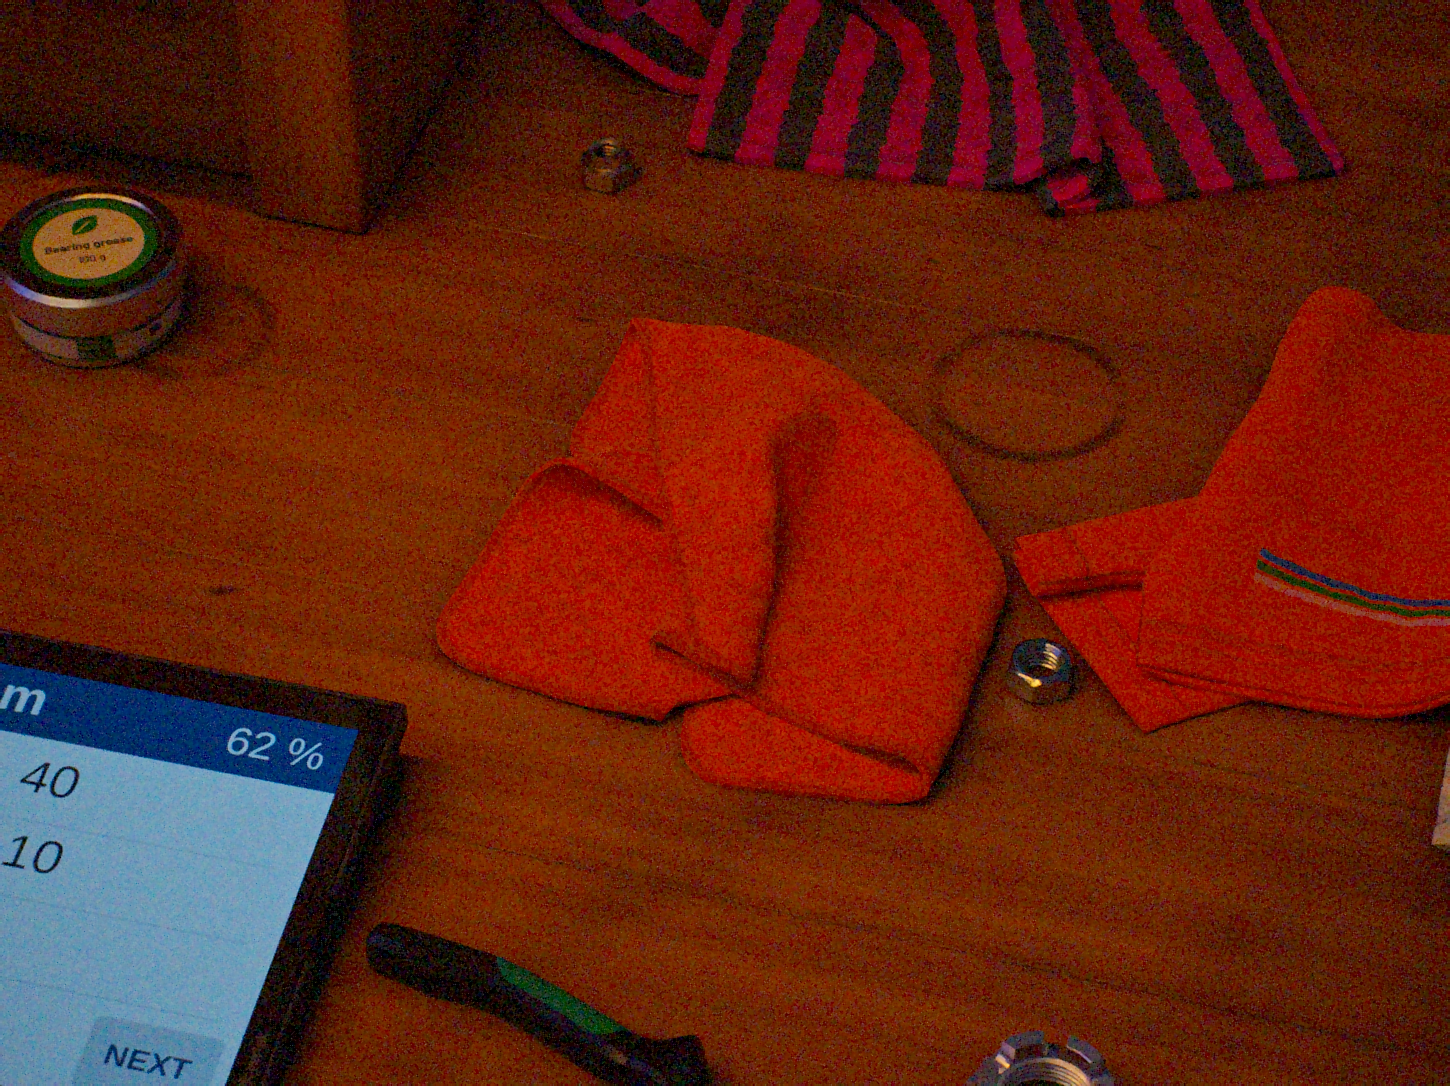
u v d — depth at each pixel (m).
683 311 1.392
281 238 1.421
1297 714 1.246
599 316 1.390
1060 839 1.204
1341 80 1.500
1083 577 1.272
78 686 1.208
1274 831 1.208
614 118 1.477
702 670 1.243
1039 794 1.218
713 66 1.466
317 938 1.152
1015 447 1.340
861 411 1.324
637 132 1.471
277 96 1.385
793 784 1.217
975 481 1.327
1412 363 1.359
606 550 1.295
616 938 1.172
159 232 1.369
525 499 1.304
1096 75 1.494
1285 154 1.459
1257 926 1.179
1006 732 1.238
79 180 1.445
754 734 1.233
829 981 1.161
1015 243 1.423
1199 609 1.260
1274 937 1.176
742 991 1.158
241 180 1.446
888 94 1.478
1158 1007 1.155
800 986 1.159
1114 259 1.417
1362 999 1.158
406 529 1.306
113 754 1.190
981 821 1.210
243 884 1.158
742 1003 1.154
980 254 1.418
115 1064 1.117
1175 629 1.255
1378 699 1.243
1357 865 1.198
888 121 1.470
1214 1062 1.139
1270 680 1.247
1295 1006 1.156
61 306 1.340
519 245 1.419
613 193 1.443
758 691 1.241
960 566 1.272
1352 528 1.292
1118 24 1.518
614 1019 1.149
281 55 1.371
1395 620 1.267
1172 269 1.413
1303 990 1.160
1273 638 1.258
